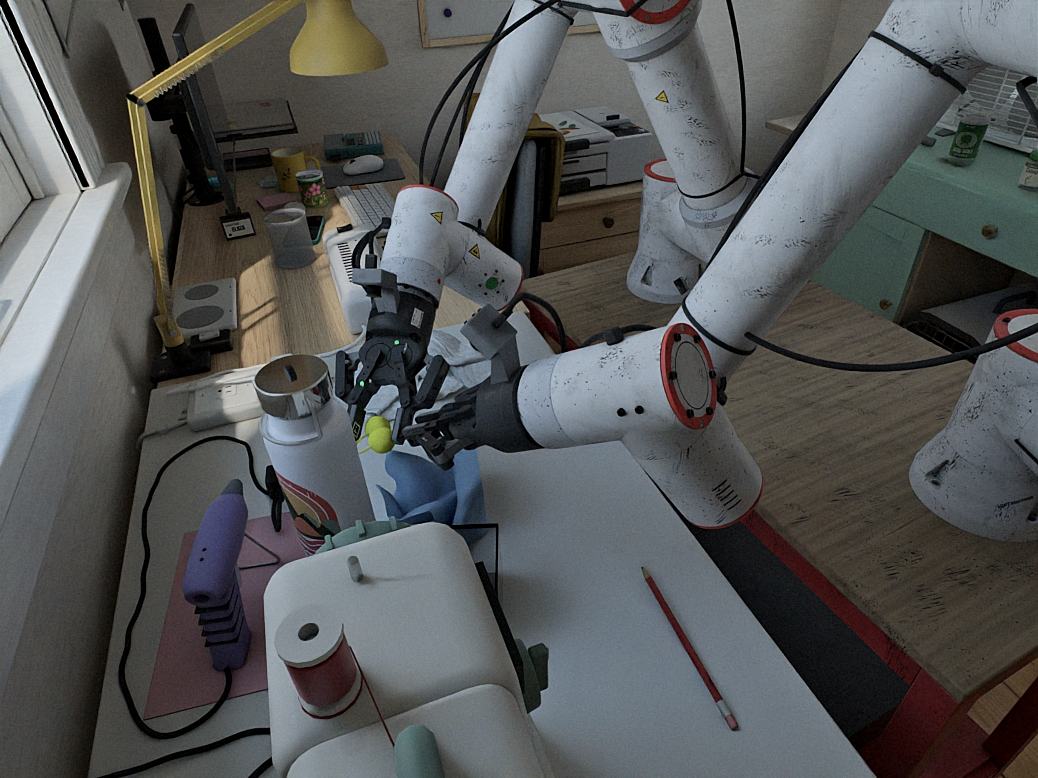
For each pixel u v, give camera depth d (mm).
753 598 1234
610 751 533
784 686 573
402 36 1998
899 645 620
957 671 584
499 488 779
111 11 1506
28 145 915
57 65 958
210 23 1812
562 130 2004
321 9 921
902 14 442
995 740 1079
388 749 265
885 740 677
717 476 512
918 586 656
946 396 902
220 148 1201
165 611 655
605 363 478
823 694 1081
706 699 565
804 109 2665
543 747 537
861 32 2406
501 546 708
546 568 683
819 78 2609
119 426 885
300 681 261
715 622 626
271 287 1257
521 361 997
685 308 578
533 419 522
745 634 614
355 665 283
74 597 645
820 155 485
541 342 1039
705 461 502
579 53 2216
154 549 720
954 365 961
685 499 531
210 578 555
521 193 1546
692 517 553
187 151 1572
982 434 672
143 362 1067
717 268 554
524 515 743
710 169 865
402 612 316
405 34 1998
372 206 1537
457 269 815
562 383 501
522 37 814
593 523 731
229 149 1391
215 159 1164
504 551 703
